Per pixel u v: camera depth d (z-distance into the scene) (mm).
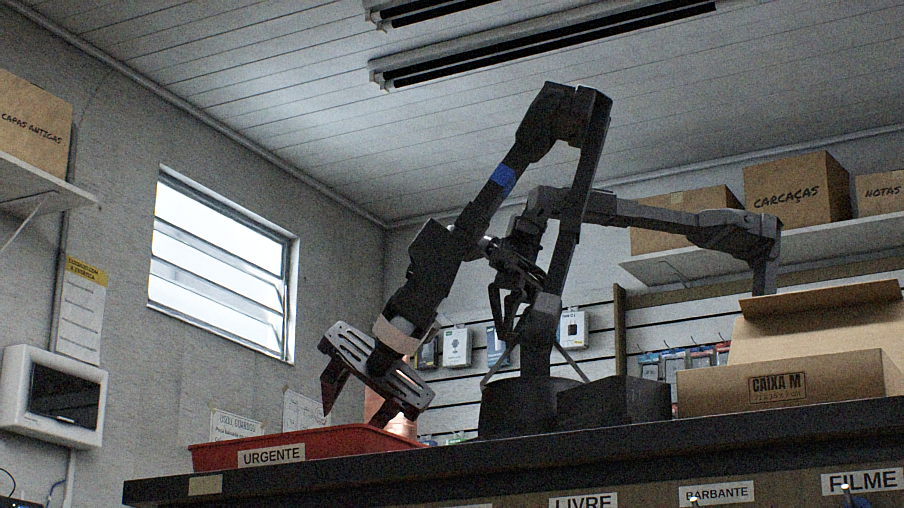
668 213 2103
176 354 4657
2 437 3947
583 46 4494
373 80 4562
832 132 5087
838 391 1408
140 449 4432
